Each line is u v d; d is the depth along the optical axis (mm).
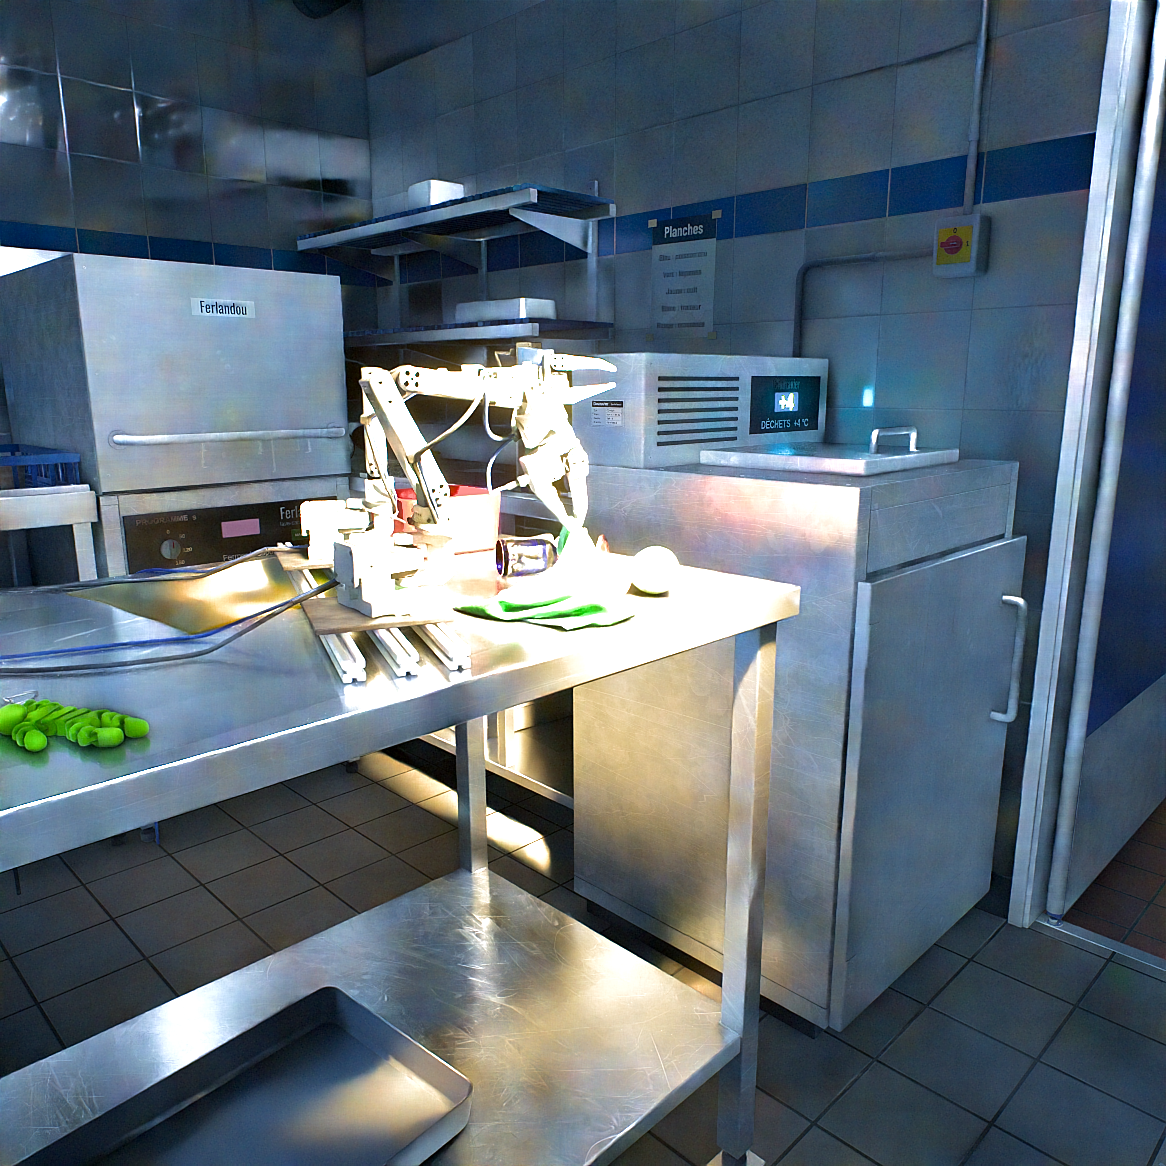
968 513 1682
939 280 1892
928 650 1579
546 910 1602
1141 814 2369
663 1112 1182
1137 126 1672
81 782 599
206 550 2321
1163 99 1615
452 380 918
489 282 2892
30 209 2548
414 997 1376
